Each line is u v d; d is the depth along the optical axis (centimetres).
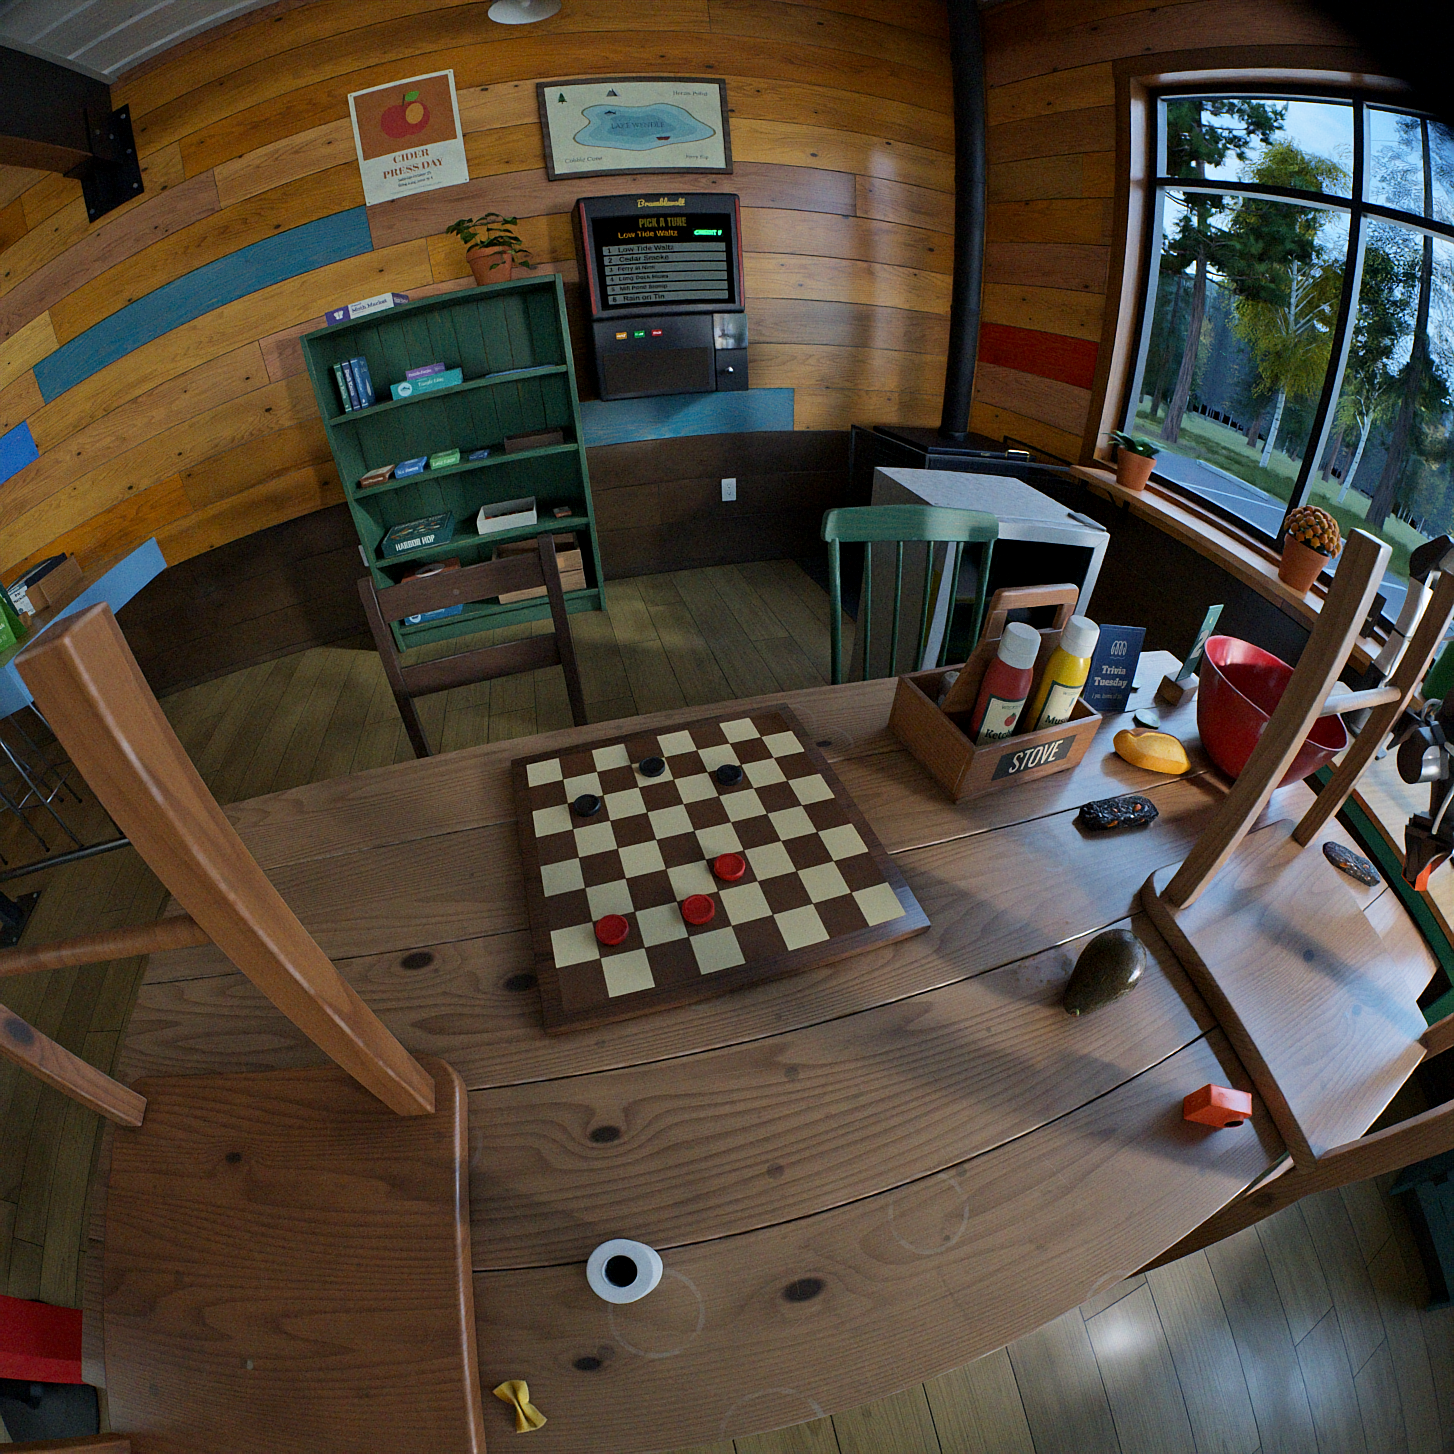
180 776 19.4
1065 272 134.6
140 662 250.0
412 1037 50.2
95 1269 31.2
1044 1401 58.3
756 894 56.8
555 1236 37.7
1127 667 69.4
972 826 61.5
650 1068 47.0
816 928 53.5
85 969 143.4
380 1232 35.6
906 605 135.8
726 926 54.6
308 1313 30.5
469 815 69.7
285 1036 50.5
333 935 58.8
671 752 72.3
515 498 243.2
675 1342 31.6
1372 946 36.5
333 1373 27.3
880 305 191.7
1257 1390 39.5
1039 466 172.1
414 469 201.4
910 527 98.5
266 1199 36.7
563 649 107.5
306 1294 31.5
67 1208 88.4
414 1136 41.1
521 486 239.5
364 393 177.1
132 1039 49.8
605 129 124.2
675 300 167.1
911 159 134.4
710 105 118.1
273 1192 37.2
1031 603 53.6
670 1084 45.9
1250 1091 34.4
